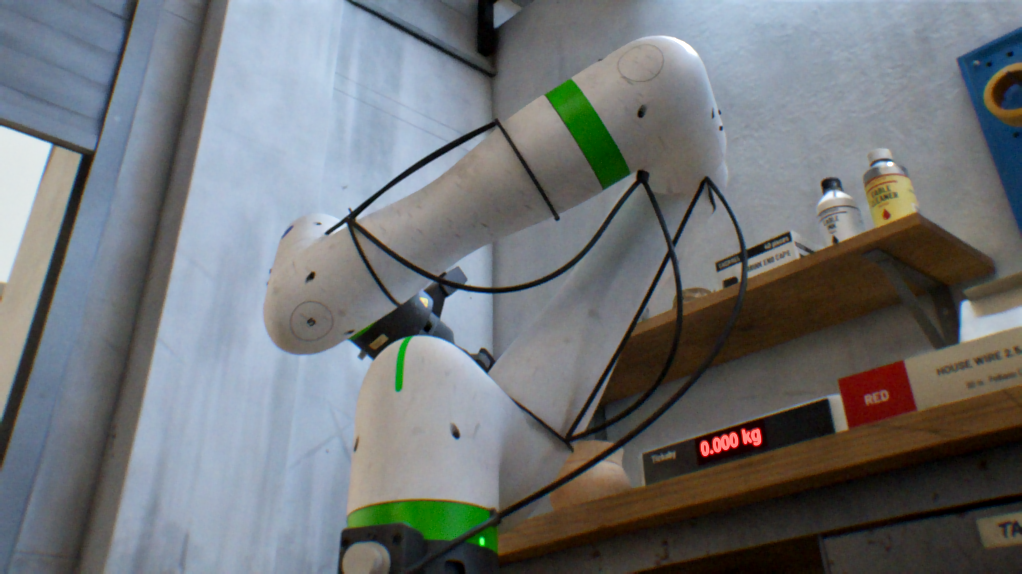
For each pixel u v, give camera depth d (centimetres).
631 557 110.2
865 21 206.8
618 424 213.0
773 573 129.7
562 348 108.9
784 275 167.4
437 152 106.0
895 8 202.5
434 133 275.7
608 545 113.1
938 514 105.8
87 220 186.3
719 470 102.0
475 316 254.7
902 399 93.8
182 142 213.9
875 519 92.1
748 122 219.4
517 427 99.3
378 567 76.8
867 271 166.1
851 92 202.1
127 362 186.7
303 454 204.4
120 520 163.7
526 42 299.0
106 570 159.2
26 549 164.1
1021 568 82.5
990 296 129.5
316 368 215.5
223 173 207.2
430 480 85.6
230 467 180.0
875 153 174.6
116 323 190.1
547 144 102.1
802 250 175.9
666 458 122.6
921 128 187.0
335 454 209.4
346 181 245.4
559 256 248.6
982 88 178.9
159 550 165.7
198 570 168.5
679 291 96.2
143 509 166.8
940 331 169.1
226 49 222.8
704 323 182.8
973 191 174.6
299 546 195.1
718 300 175.6
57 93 195.3
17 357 177.0
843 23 210.8
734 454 115.8
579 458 128.4
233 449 181.8
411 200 105.4
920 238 156.8
